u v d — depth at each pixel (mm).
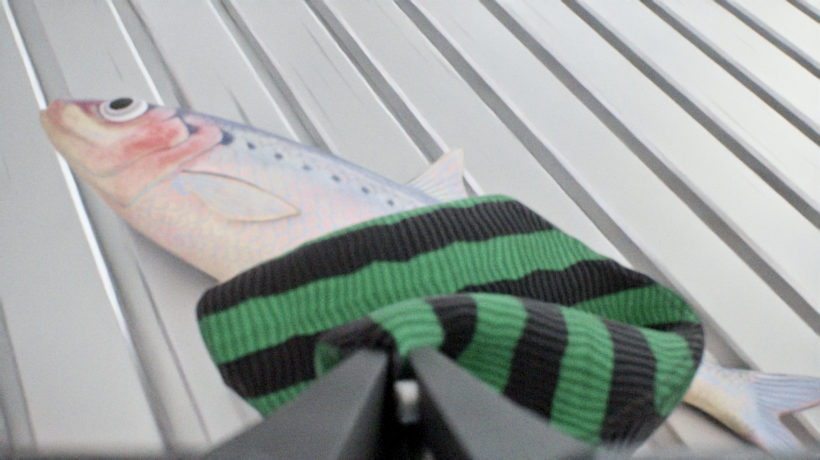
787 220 207
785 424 171
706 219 213
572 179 213
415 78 231
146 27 237
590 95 239
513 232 148
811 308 190
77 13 233
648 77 256
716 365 172
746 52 262
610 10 270
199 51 228
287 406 72
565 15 265
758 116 238
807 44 270
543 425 68
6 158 190
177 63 223
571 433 110
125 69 218
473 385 81
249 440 62
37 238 174
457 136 215
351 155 205
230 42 232
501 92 232
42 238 175
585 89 241
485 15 259
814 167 224
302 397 75
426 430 81
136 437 146
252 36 241
